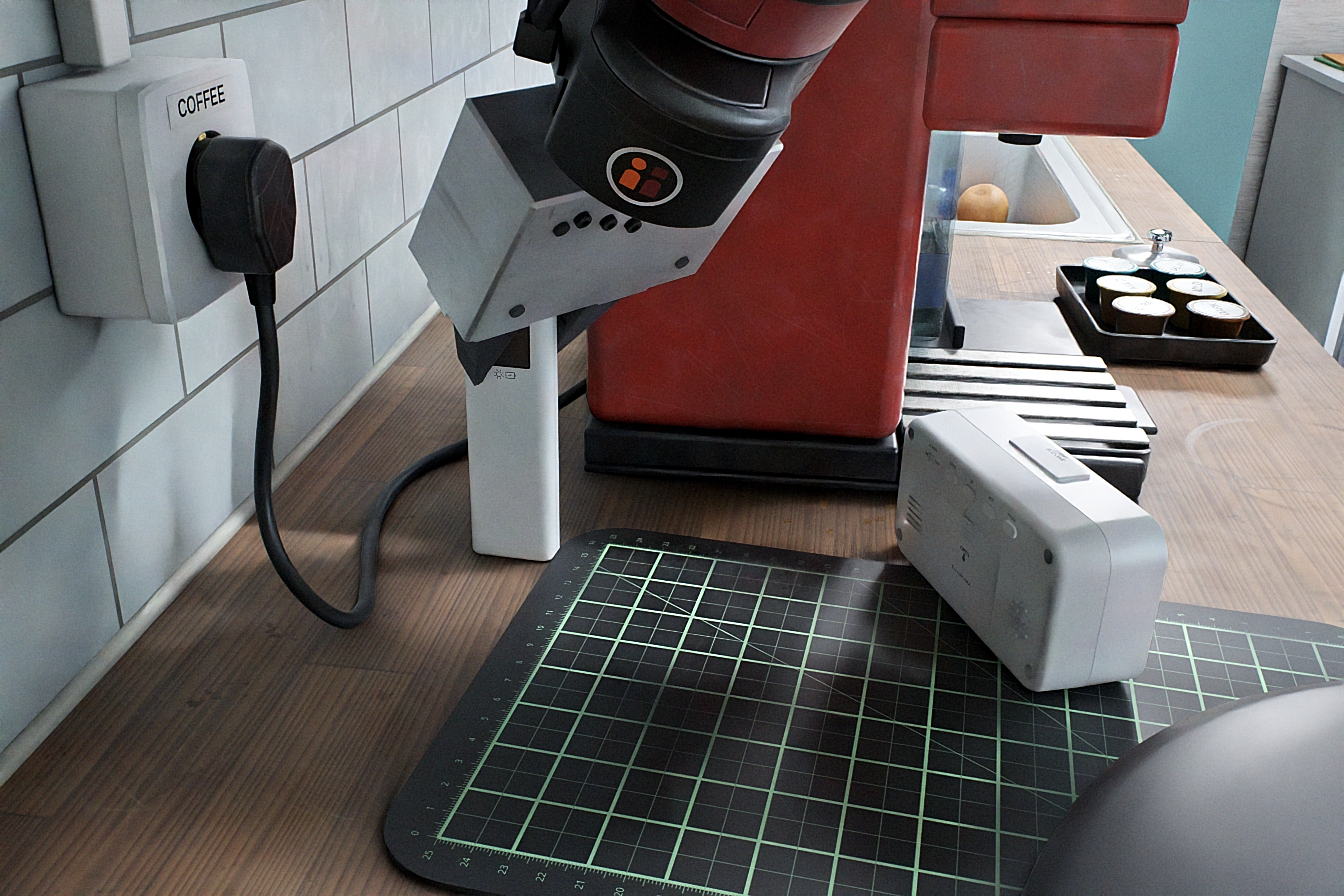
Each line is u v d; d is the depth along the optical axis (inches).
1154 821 4.46
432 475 26.30
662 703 19.21
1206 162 123.33
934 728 18.82
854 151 22.88
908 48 22.07
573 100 14.53
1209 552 24.13
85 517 19.28
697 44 14.28
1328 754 4.73
